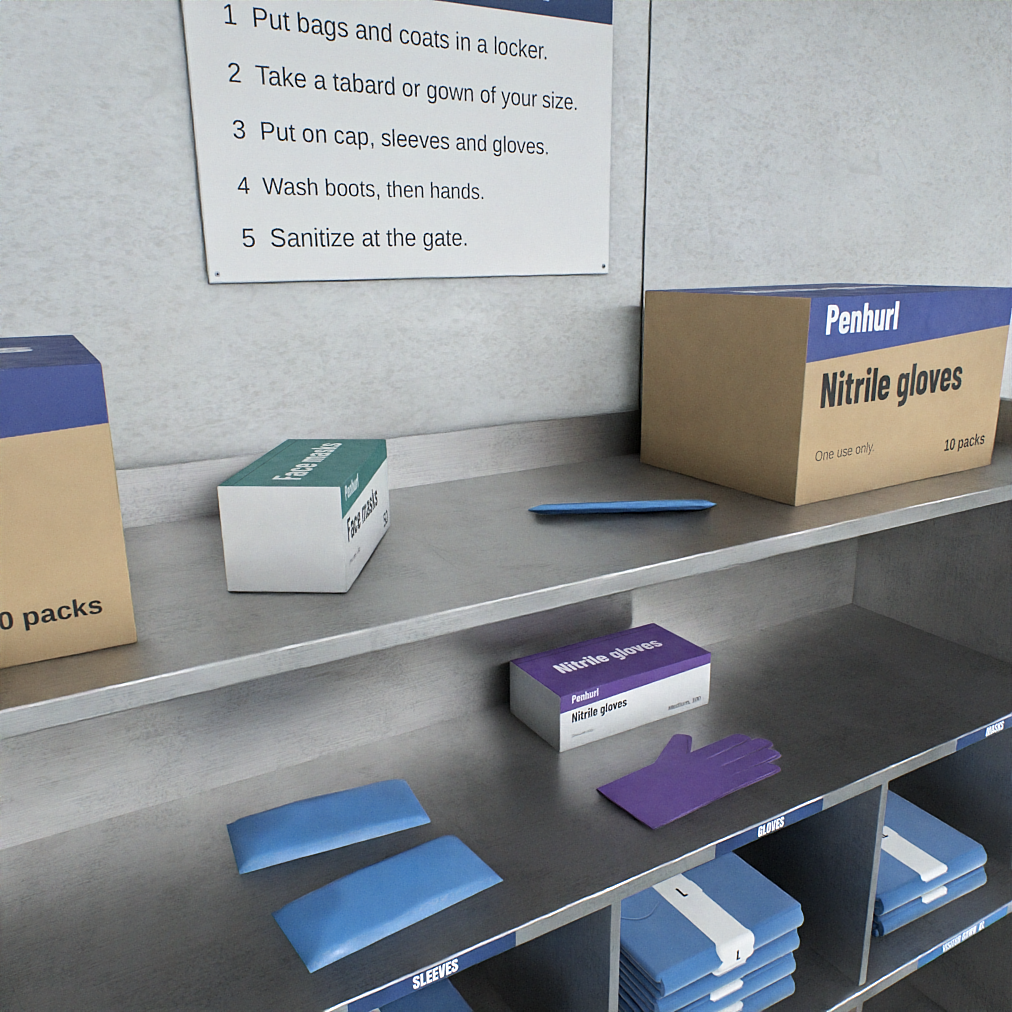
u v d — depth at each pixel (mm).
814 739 1129
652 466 1168
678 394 1106
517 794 1021
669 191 1186
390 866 884
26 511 595
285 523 727
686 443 1107
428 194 1013
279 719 1062
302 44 910
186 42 858
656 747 1114
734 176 1235
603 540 870
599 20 1071
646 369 1150
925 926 1260
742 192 1248
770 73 1226
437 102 994
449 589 748
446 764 1082
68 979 766
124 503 920
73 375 590
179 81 867
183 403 936
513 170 1059
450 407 1094
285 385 986
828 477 994
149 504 932
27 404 581
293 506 722
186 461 951
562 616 1244
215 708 1019
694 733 1146
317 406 1010
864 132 1340
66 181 839
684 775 1046
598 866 899
